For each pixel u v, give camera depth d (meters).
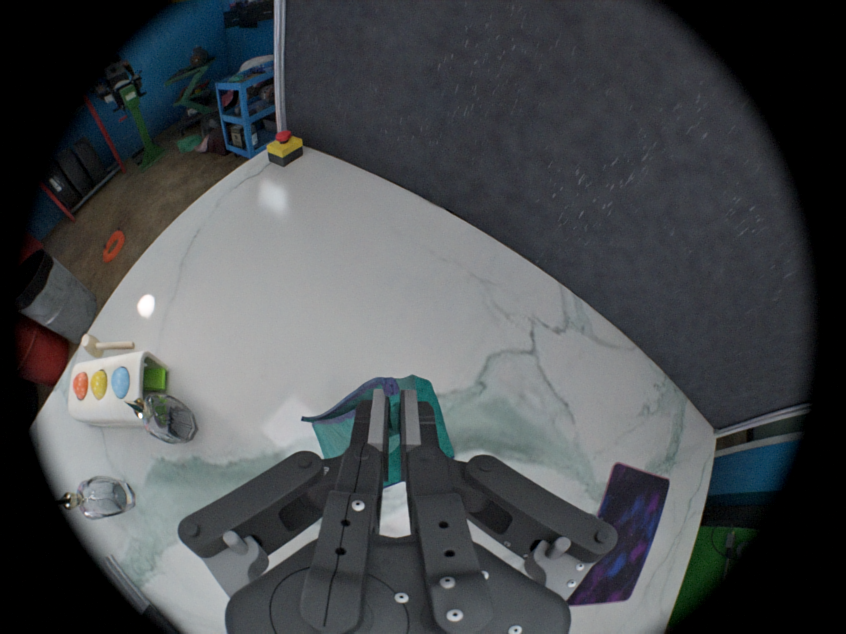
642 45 0.140
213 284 0.439
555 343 0.503
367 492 0.073
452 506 0.065
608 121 0.275
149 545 0.194
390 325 0.465
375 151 0.568
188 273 0.438
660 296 0.425
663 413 0.477
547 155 0.388
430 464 0.085
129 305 0.377
